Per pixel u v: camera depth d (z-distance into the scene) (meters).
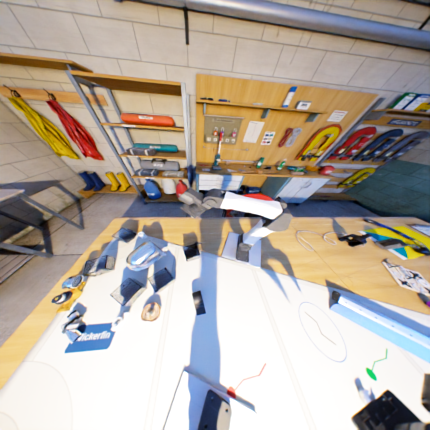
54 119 1.388
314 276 0.570
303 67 1.148
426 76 1.241
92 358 0.339
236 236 0.737
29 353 0.339
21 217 1.391
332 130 1.533
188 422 0.271
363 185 2.459
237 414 0.282
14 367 0.320
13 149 1.324
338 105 1.394
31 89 1.169
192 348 0.365
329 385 0.326
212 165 1.787
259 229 0.439
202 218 0.870
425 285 0.562
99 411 0.279
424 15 0.950
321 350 0.378
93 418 0.272
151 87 1.009
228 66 1.120
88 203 1.998
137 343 0.367
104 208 1.915
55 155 1.715
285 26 0.961
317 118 1.494
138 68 1.103
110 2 0.848
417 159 1.858
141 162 1.708
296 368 0.346
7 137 1.281
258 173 1.615
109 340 0.368
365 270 0.612
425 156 1.793
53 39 0.958
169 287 0.495
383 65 1.162
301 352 0.372
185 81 1.186
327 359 0.364
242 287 0.512
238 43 1.017
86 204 1.972
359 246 0.742
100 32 0.943
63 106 1.297
